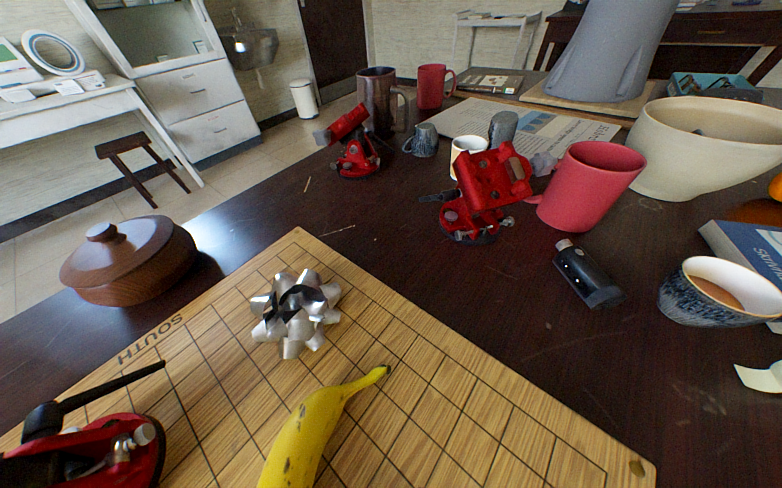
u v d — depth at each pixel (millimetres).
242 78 2315
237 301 280
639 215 343
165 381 226
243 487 172
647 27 507
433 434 183
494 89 738
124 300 279
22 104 1225
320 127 2605
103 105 1378
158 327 265
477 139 418
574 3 1784
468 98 712
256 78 2356
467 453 174
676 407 195
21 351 279
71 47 1328
